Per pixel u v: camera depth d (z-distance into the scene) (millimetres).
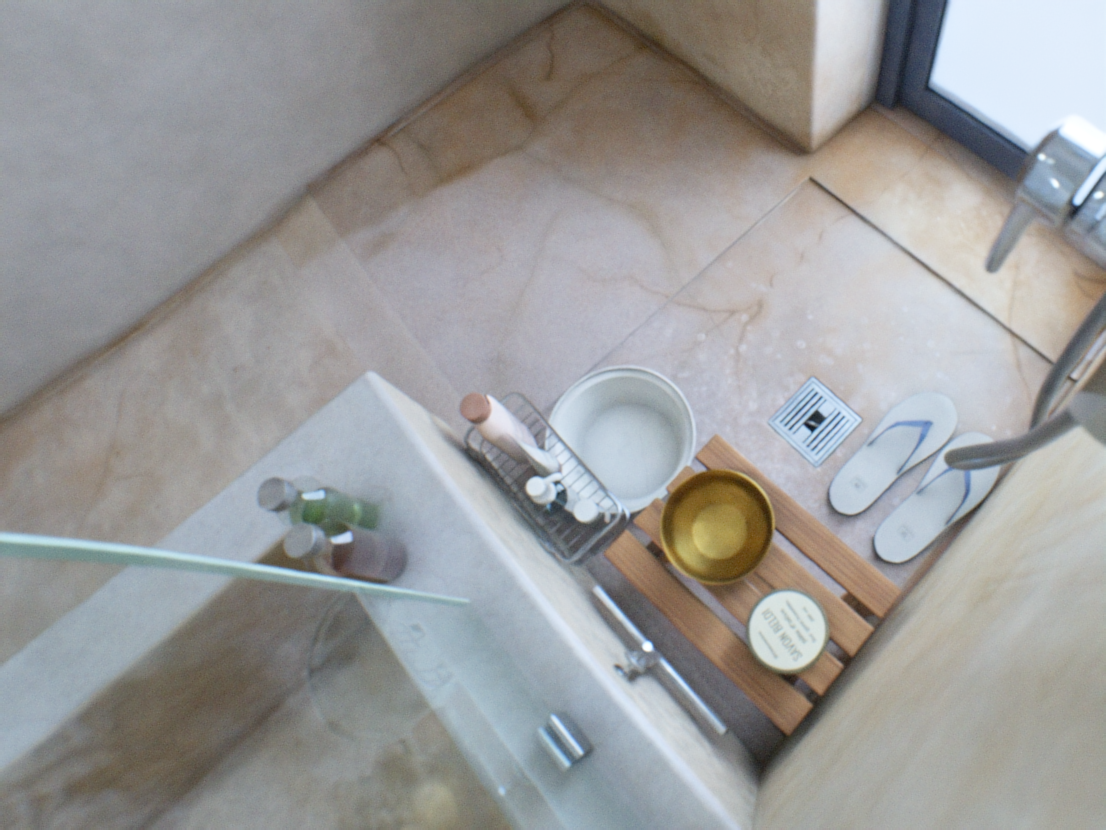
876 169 1511
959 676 442
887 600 898
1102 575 349
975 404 1251
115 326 1366
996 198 1462
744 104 1599
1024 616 420
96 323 1331
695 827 598
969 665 442
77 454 1267
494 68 1717
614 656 765
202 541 743
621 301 1375
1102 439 265
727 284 1396
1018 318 1322
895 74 1494
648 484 1199
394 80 1553
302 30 1314
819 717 845
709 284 1398
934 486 1168
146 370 1357
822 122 1479
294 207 1539
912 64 1471
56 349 1300
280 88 1351
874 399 1265
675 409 1212
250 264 1482
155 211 1295
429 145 1599
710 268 1416
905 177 1497
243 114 1322
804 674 855
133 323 1394
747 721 999
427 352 1333
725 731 820
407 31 1500
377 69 1501
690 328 1351
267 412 1303
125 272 1318
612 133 1591
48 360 1301
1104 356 265
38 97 1043
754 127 1582
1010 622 438
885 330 1333
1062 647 320
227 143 1331
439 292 1400
